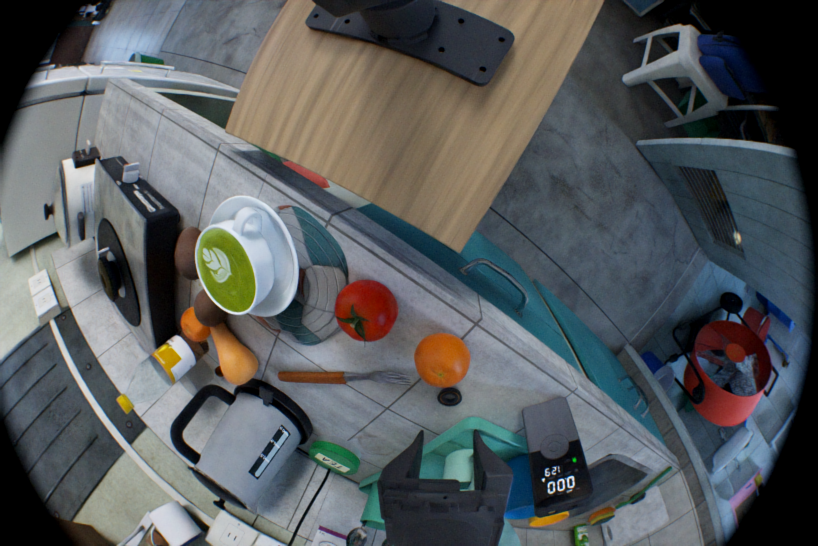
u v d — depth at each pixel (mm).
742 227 303
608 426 318
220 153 266
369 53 183
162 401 386
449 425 368
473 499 131
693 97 368
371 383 359
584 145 775
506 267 724
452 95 189
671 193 694
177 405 408
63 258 320
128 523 128
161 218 265
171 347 341
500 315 329
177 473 301
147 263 272
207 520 261
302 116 219
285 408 408
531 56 155
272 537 316
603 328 1049
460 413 352
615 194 812
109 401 279
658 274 870
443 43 161
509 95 178
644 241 841
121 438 250
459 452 362
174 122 256
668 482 374
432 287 283
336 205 304
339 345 342
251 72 202
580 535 504
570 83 680
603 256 926
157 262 294
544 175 870
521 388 314
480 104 187
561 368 316
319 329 335
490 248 818
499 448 364
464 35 153
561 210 906
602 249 917
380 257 281
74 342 268
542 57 152
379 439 418
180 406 412
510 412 335
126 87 232
